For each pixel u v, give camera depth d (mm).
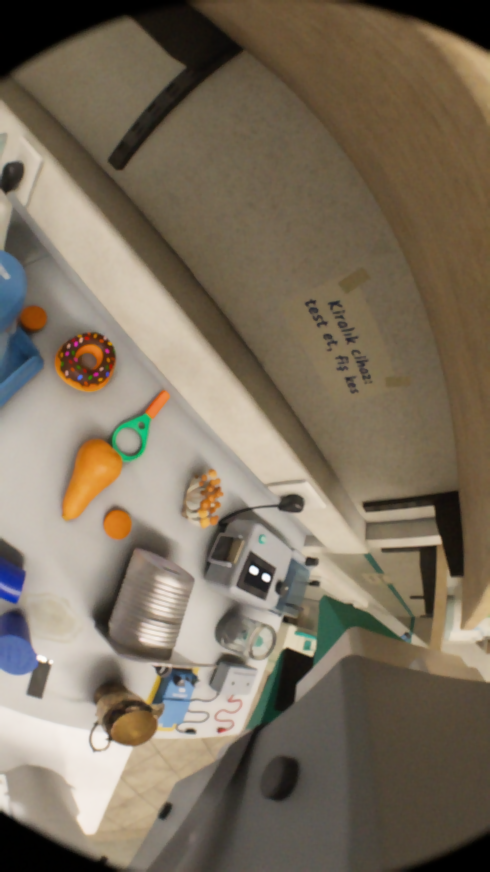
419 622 1444
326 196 179
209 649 401
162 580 285
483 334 64
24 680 149
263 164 165
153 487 405
